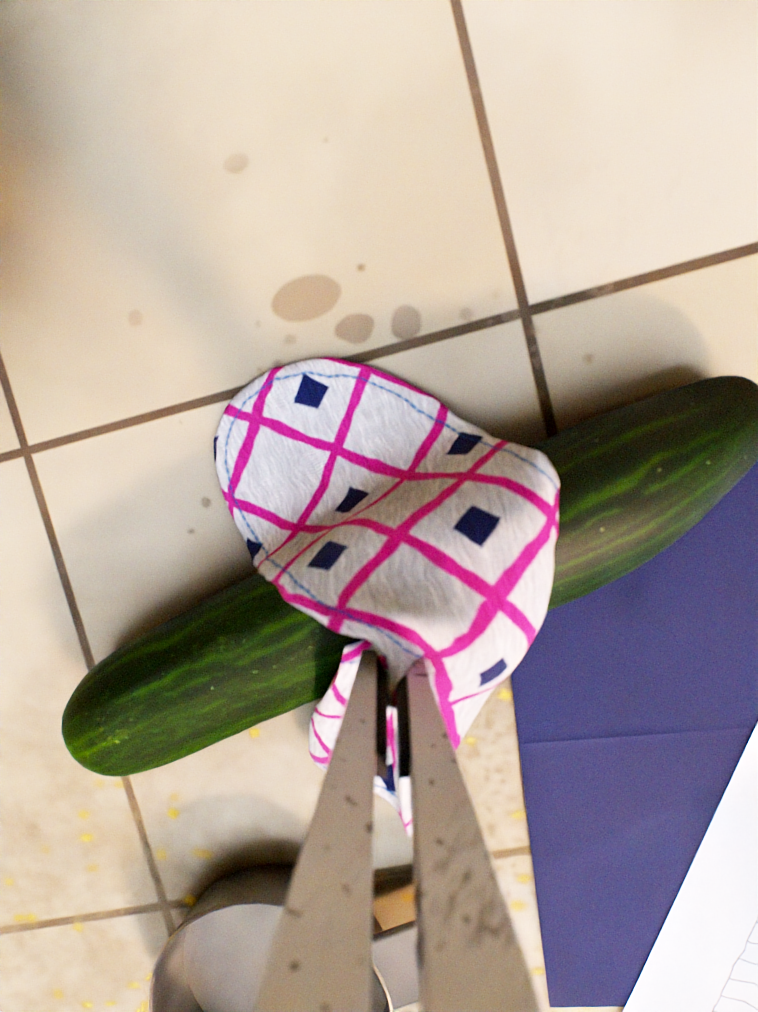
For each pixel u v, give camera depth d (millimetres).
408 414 177
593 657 182
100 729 163
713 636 177
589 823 188
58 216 186
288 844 202
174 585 196
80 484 195
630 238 168
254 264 181
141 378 189
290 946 69
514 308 174
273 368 182
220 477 187
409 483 167
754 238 164
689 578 176
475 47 167
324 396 180
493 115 168
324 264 178
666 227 167
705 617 177
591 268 170
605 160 166
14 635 205
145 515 194
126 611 199
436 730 107
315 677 158
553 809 189
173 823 206
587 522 139
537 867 192
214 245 181
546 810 189
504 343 175
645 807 186
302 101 174
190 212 181
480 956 68
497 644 131
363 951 69
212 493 191
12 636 205
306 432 181
